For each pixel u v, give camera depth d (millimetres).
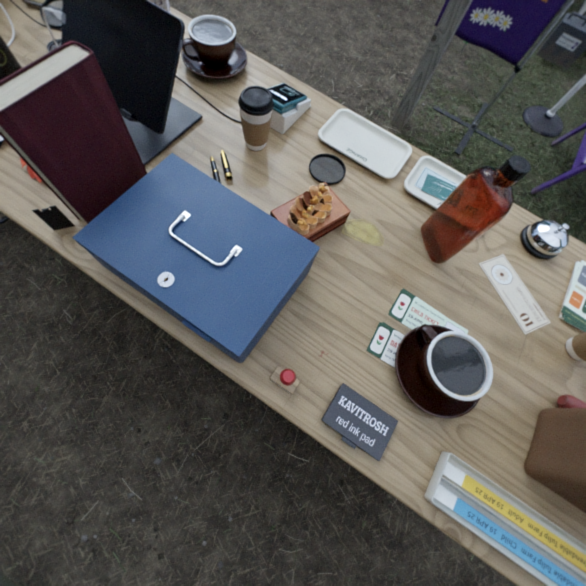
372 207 622
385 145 685
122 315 1373
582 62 2558
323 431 460
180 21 460
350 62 2204
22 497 1101
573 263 630
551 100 2314
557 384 531
